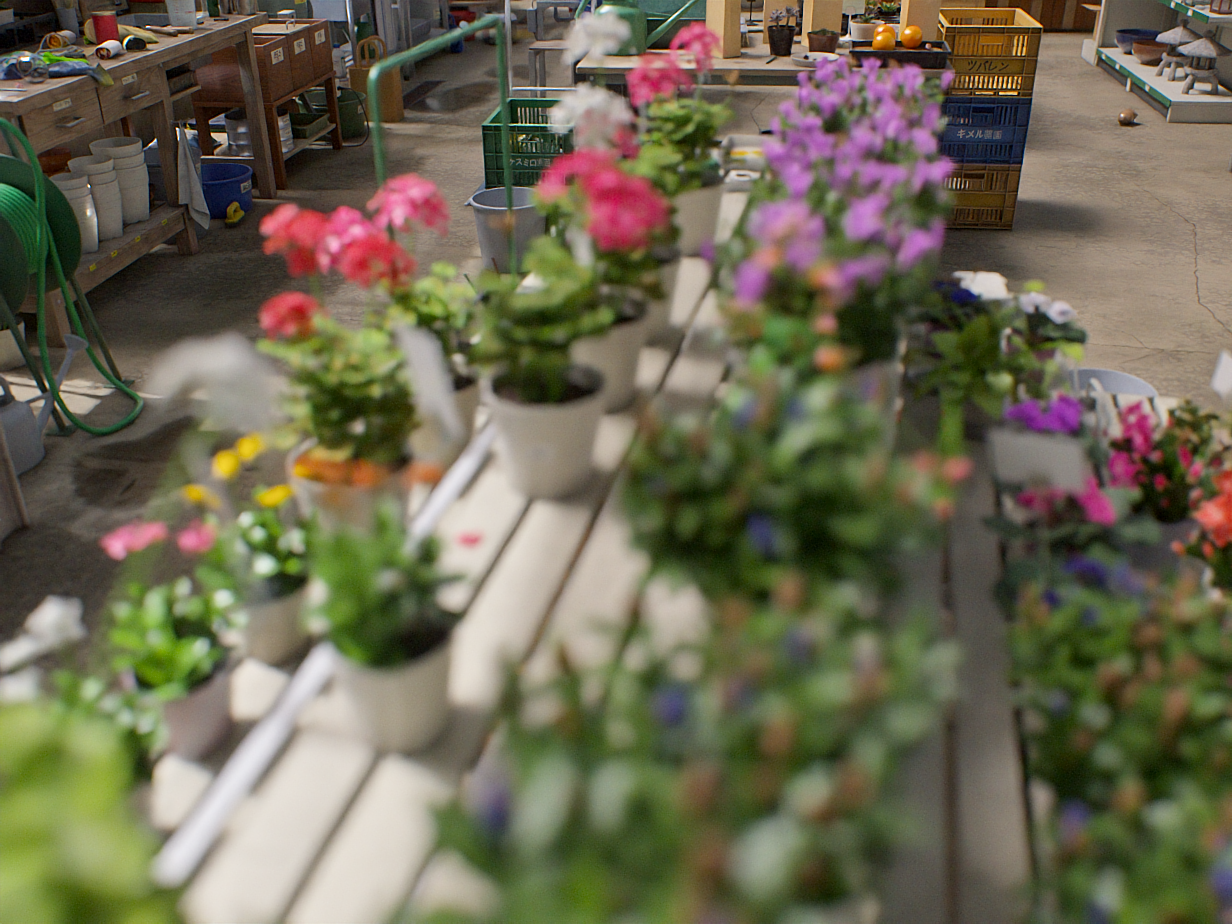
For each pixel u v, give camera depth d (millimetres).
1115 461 1919
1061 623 1138
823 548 928
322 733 1065
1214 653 1035
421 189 1693
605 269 1582
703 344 1860
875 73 2259
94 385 3579
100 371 3501
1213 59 6574
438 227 4973
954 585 1655
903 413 2142
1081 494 1585
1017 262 4488
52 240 3318
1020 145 4690
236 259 4628
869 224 1285
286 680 1486
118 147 4237
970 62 4566
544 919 501
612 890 528
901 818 663
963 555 1723
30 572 2671
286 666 1511
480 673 1138
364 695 992
